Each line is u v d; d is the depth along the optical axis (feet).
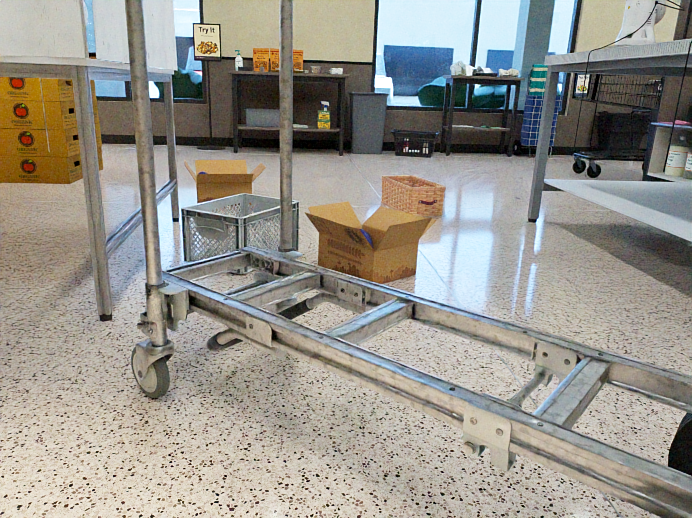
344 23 19.385
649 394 2.862
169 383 3.980
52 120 11.750
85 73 4.666
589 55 7.591
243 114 20.032
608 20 20.073
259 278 4.838
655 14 7.179
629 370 2.916
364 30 19.507
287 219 4.561
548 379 3.254
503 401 2.509
